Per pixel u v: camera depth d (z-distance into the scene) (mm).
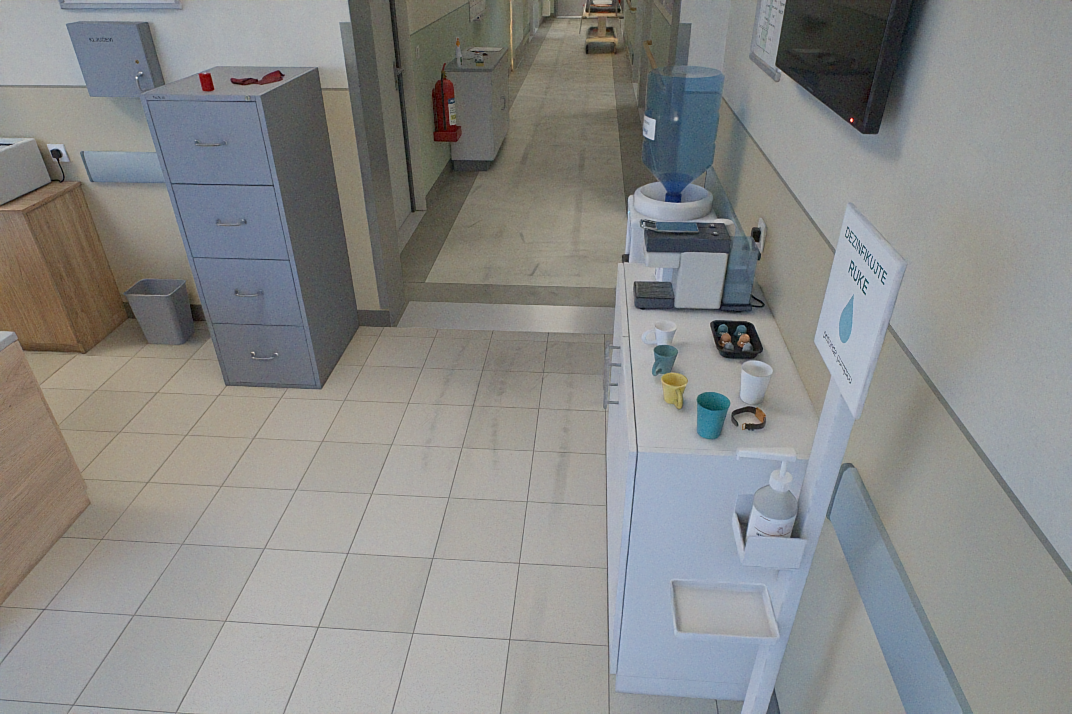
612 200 5488
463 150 6073
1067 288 785
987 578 916
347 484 2696
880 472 1253
